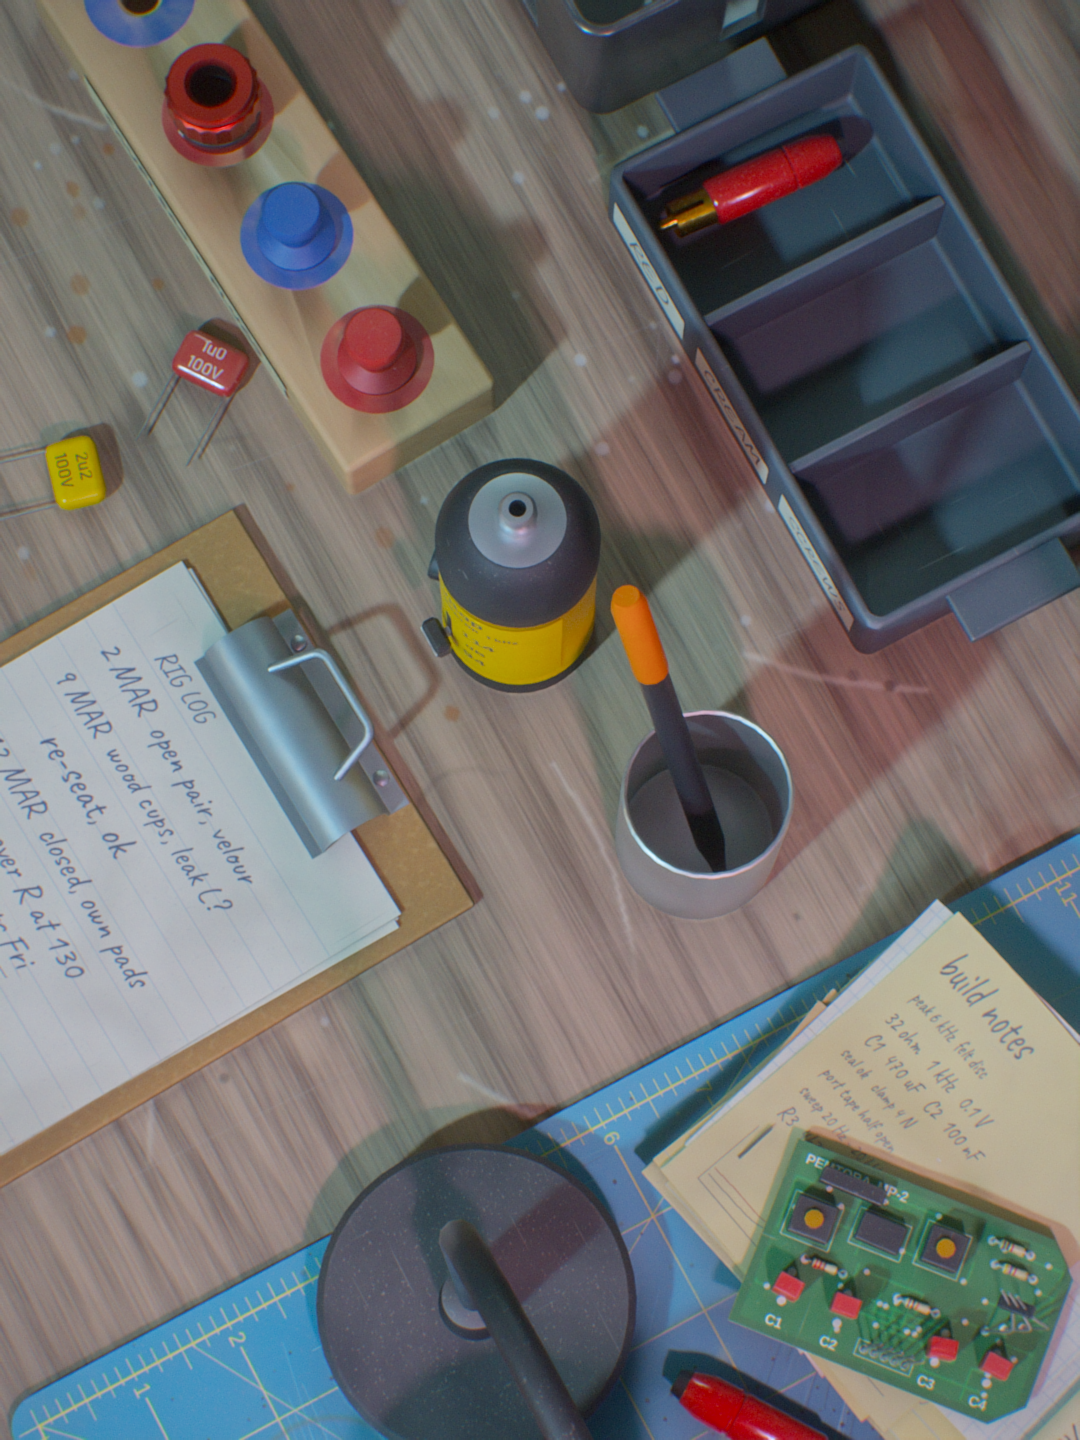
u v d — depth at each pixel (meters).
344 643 0.903
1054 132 0.932
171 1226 0.873
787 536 0.909
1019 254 0.925
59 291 0.922
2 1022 0.877
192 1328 0.865
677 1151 0.864
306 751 0.884
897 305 0.919
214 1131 0.878
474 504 0.812
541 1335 0.852
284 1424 0.860
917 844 0.893
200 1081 0.880
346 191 0.902
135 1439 0.860
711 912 0.878
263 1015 0.880
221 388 0.910
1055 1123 0.857
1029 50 0.936
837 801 0.895
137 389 0.917
